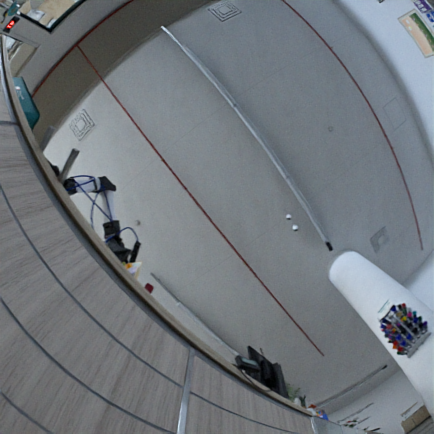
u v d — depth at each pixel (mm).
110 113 3428
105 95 3335
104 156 3622
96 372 294
